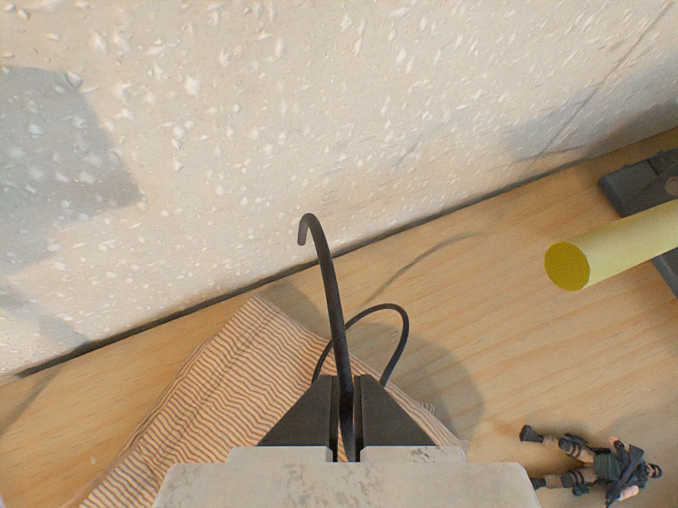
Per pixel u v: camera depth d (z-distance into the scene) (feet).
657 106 1.517
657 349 1.382
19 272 0.820
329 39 0.640
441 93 0.886
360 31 0.651
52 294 0.937
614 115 1.417
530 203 1.513
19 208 0.677
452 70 0.833
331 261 0.484
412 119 0.926
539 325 1.368
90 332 1.188
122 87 0.566
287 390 1.150
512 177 1.533
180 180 0.780
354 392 0.460
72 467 1.112
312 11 0.586
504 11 0.748
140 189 0.756
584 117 1.324
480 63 0.852
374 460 0.361
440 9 0.681
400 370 1.277
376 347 1.292
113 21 0.488
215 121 0.689
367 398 0.446
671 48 1.156
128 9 0.484
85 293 0.992
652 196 1.373
